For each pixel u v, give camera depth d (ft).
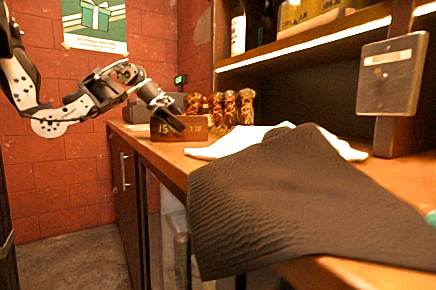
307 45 1.688
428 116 1.431
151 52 6.057
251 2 3.040
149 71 6.103
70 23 5.051
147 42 5.966
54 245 5.143
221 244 0.600
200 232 0.708
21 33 1.450
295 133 0.905
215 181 0.764
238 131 1.242
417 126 1.363
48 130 1.428
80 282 4.057
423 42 1.039
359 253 0.397
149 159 1.549
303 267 0.432
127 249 4.061
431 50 1.300
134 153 2.642
